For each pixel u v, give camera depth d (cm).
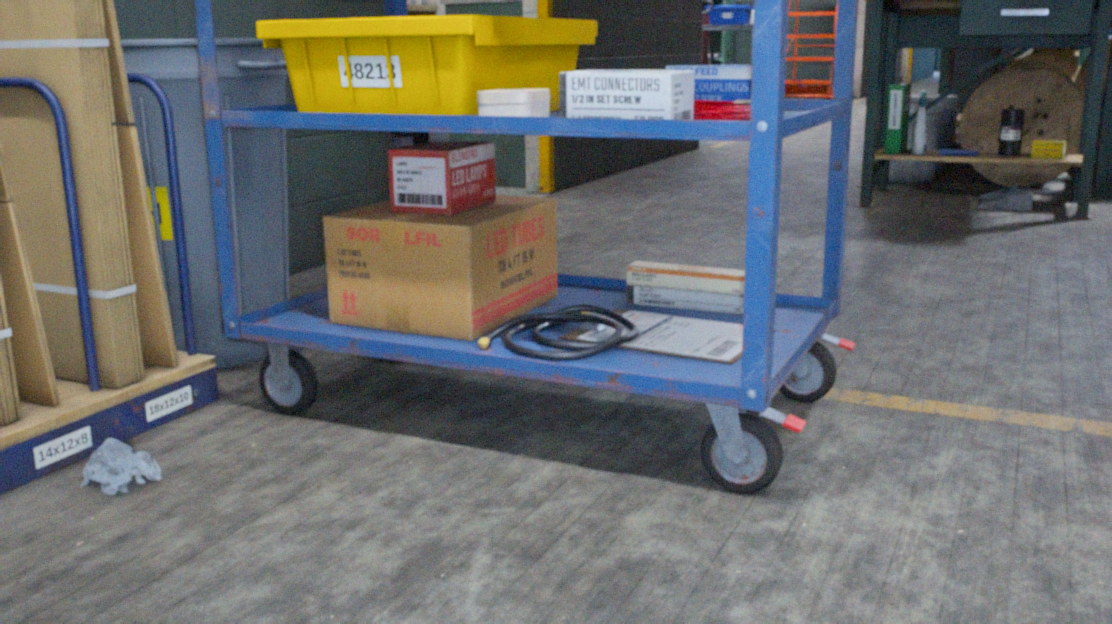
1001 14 386.9
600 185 503.4
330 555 139.3
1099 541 140.4
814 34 1264.2
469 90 164.2
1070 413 188.9
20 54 170.7
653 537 143.4
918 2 467.5
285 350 187.8
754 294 141.9
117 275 177.0
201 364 196.2
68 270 177.8
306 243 318.1
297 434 183.2
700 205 437.7
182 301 197.4
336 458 172.3
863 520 147.7
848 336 240.3
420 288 180.3
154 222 209.5
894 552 138.3
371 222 181.5
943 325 248.7
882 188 473.1
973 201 441.2
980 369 215.0
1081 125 437.4
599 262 325.2
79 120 168.3
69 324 180.9
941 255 330.2
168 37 259.9
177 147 205.8
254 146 214.9
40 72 169.6
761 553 138.5
